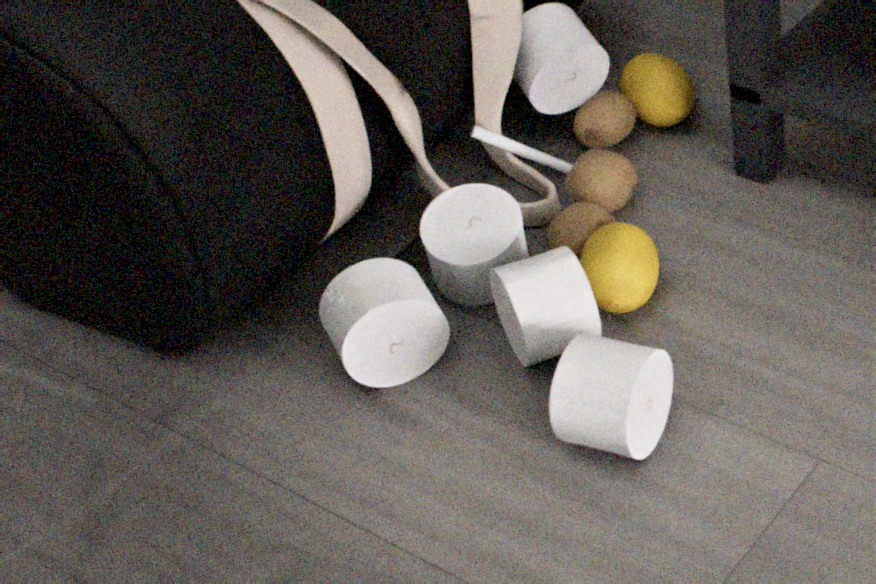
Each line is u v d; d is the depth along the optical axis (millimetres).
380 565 776
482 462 834
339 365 901
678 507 804
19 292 933
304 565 777
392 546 786
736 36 963
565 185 1046
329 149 899
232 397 881
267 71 846
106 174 790
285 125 858
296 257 927
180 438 854
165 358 909
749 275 962
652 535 789
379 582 767
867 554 775
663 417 845
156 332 880
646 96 1068
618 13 1243
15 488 826
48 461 842
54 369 904
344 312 851
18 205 848
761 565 771
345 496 816
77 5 787
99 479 830
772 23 961
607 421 792
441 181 987
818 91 980
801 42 1031
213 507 811
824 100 971
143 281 845
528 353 861
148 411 873
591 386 792
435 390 882
